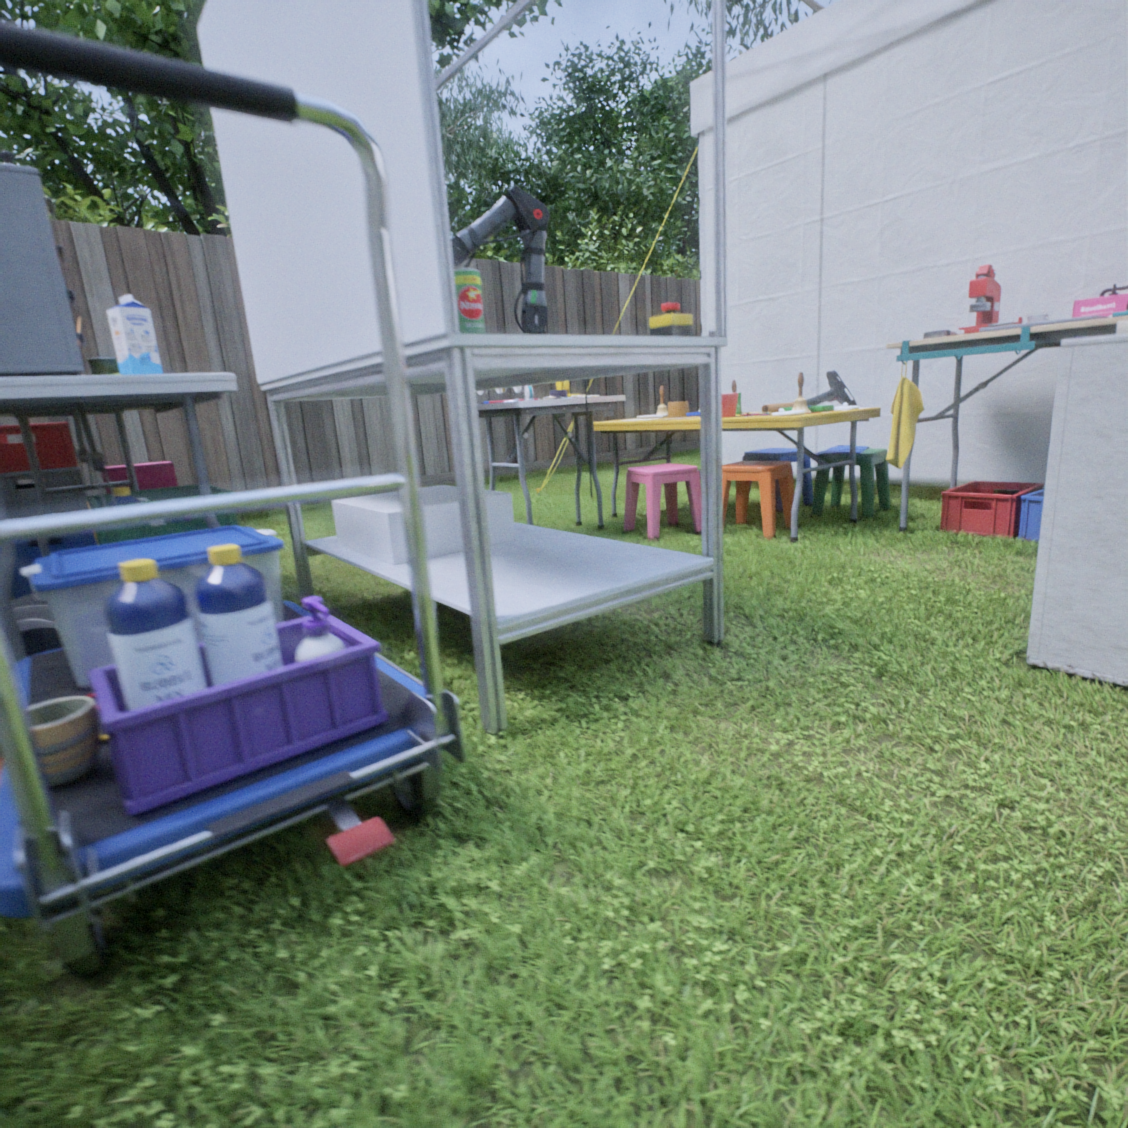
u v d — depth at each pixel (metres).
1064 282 2.578
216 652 0.821
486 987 0.687
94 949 0.704
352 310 1.266
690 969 0.669
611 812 0.956
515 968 0.689
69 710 0.818
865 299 3.192
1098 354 1.158
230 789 0.745
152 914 0.786
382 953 0.740
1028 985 0.631
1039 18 2.483
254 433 4.163
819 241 3.314
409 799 0.984
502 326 5.180
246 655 0.826
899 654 1.459
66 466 2.379
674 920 0.738
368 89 1.043
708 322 3.941
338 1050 0.627
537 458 5.560
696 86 3.672
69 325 1.350
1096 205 2.459
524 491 2.721
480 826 0.937
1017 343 2.122
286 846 0.932
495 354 1.073
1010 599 1.768
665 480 2.749
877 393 3.235
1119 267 2.443
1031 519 2.321
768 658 1.485
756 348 3.719
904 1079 0.567
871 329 3.197
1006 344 2.146
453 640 1.742
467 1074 0.580
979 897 0.762
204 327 3.920
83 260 3.517
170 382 1.456
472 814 0.955
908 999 0.611
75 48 0.507
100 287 3.578
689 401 6.628
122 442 2.327
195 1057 0.620
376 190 0.680
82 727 0.772
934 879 0.794
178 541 1.296
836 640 1.535
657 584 1.393
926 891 0.772
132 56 0.530
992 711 1.169
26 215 1.286
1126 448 1.154
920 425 3.105
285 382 1.722
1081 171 2.474
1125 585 1.192
